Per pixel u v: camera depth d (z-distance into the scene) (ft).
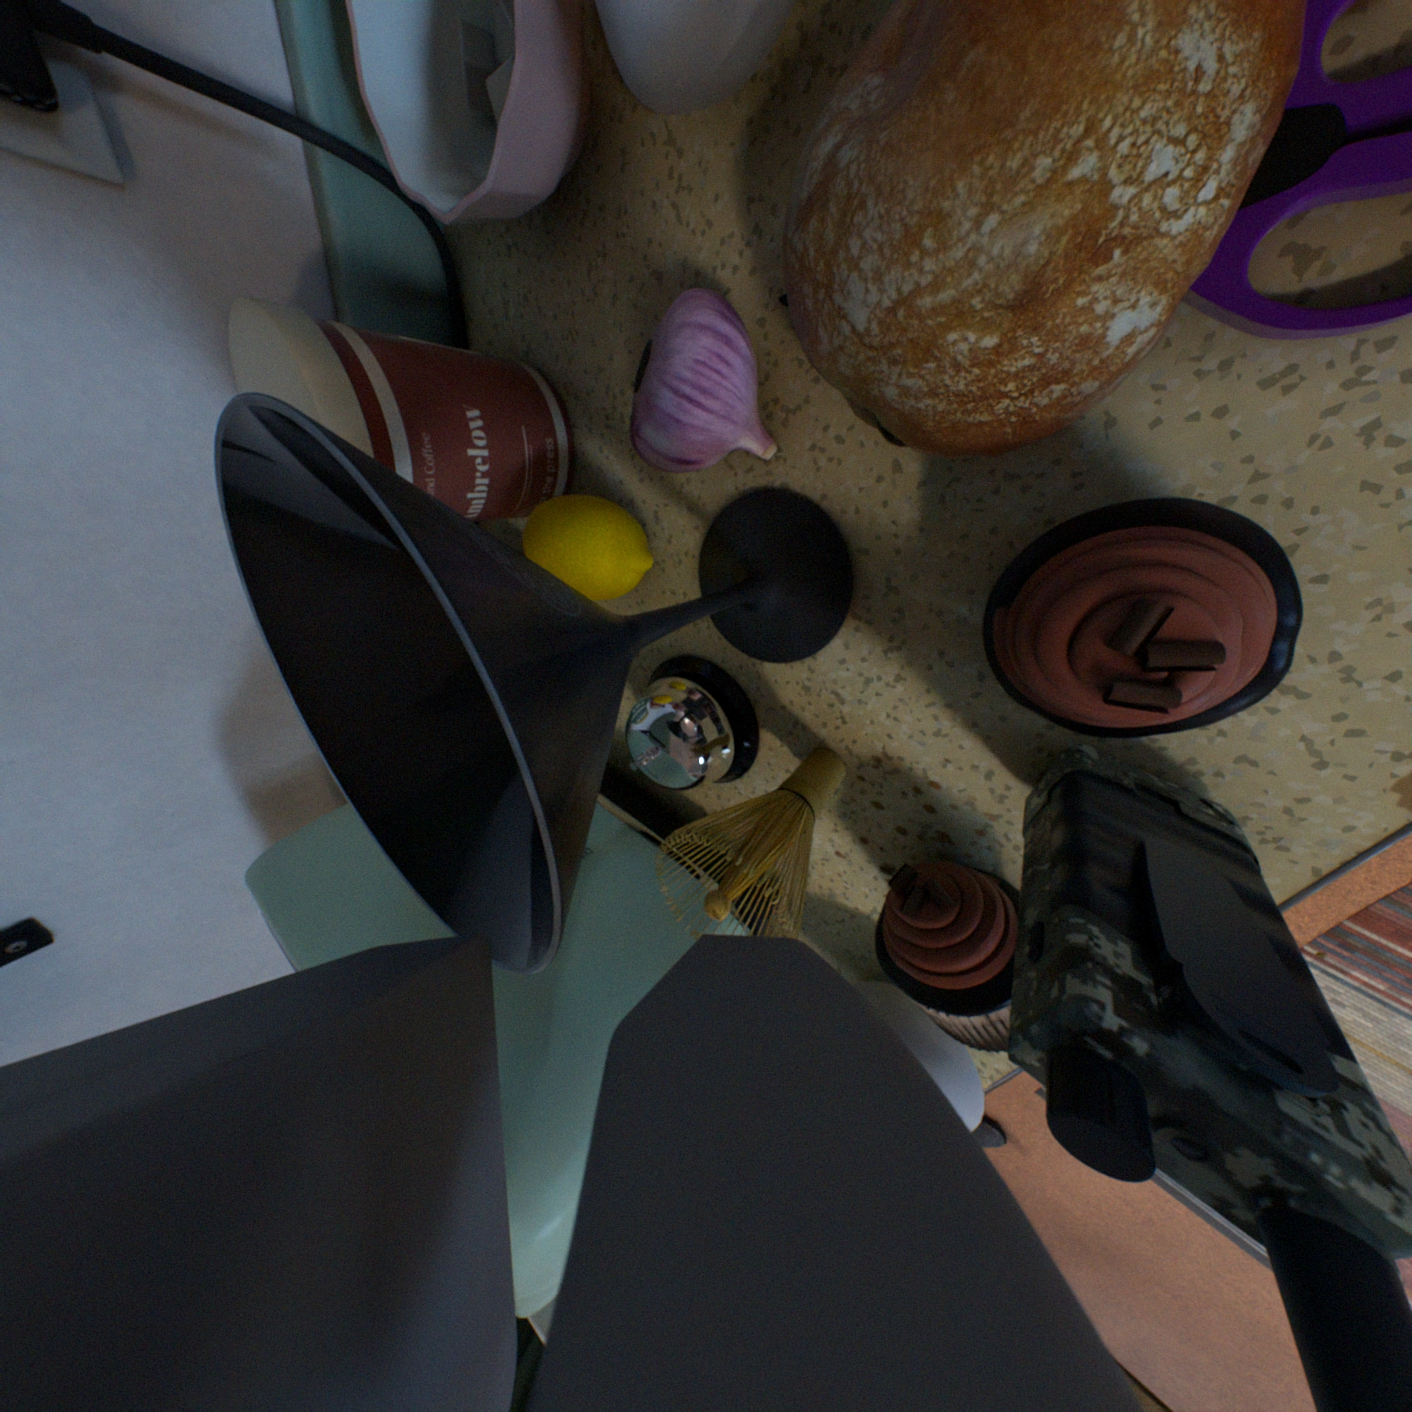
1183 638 0.318
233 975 1.226
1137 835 0.416
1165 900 0.334
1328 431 0.369
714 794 0.963
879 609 0.626
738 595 0.612
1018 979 0.351
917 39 0.291
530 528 0.729
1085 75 0.238
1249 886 0.388
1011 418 0.357
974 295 0.296
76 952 0.931
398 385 0.606
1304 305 0.355
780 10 0.413
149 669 0.826
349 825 0.880
